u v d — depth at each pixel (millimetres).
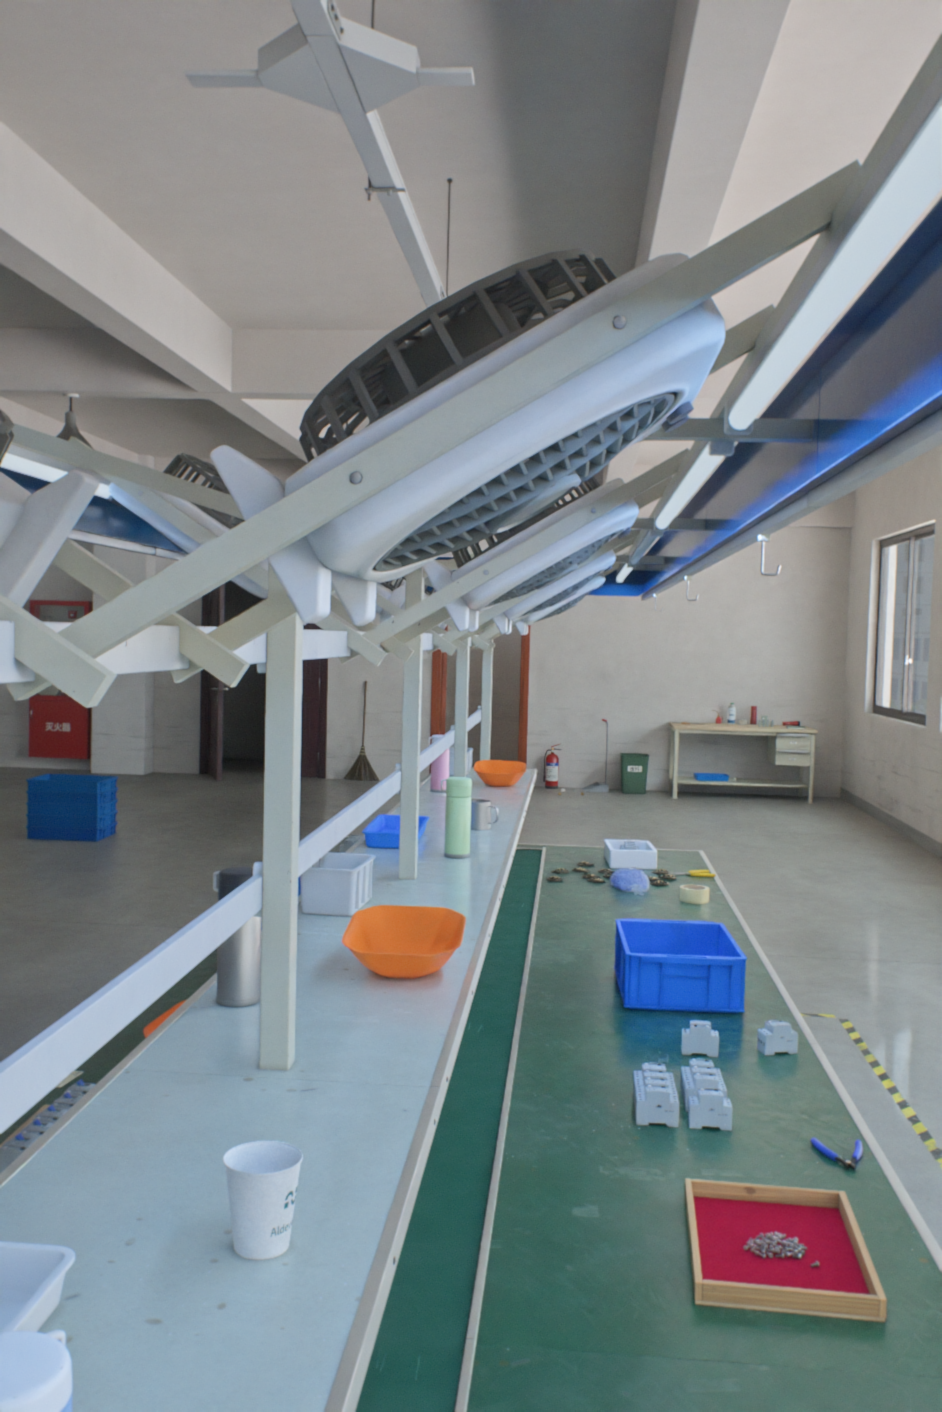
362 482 909
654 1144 2289
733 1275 1811
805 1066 2734
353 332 7879
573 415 918
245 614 1305
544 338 912
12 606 908
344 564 988
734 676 13714
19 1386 619
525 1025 2970
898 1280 1822
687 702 13773
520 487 1032
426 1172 2144
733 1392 1539
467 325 1032
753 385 1247
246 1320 1060
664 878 4830
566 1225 1965
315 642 1947
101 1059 2660
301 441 1067
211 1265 1150
